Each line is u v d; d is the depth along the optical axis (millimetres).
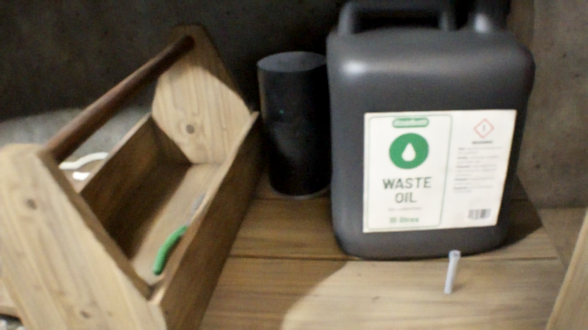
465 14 790
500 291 511
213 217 542
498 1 468
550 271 528
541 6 759
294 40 855
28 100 985
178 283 441
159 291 410
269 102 647
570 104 843
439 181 506
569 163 906
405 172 501
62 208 358
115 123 989
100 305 414
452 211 525
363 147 494
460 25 524
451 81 446
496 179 502
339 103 490
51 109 990
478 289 518
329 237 626
